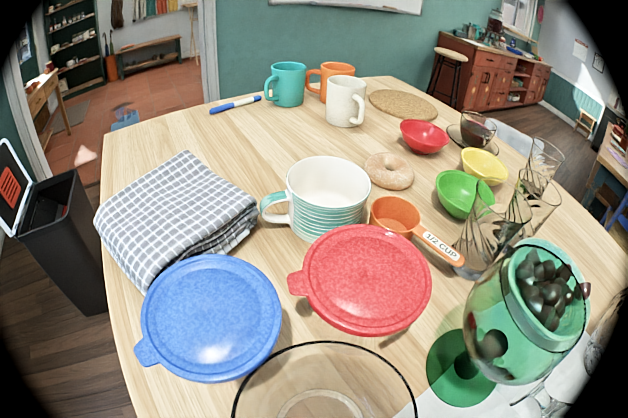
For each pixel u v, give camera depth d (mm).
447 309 312
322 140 573
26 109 1162
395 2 2029
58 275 852
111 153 524
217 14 1517
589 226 429
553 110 4010
